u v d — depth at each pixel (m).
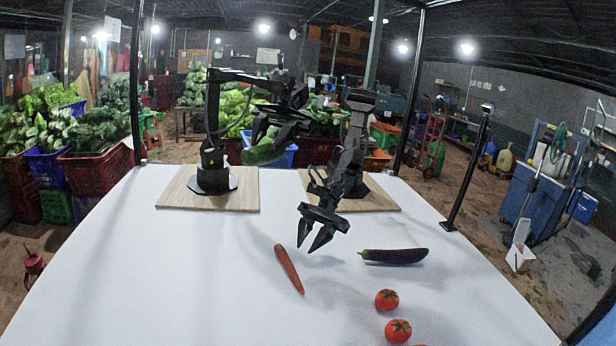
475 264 0.619
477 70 5.499
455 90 6.482
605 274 1.118
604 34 1.136
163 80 5.433
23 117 1.100
